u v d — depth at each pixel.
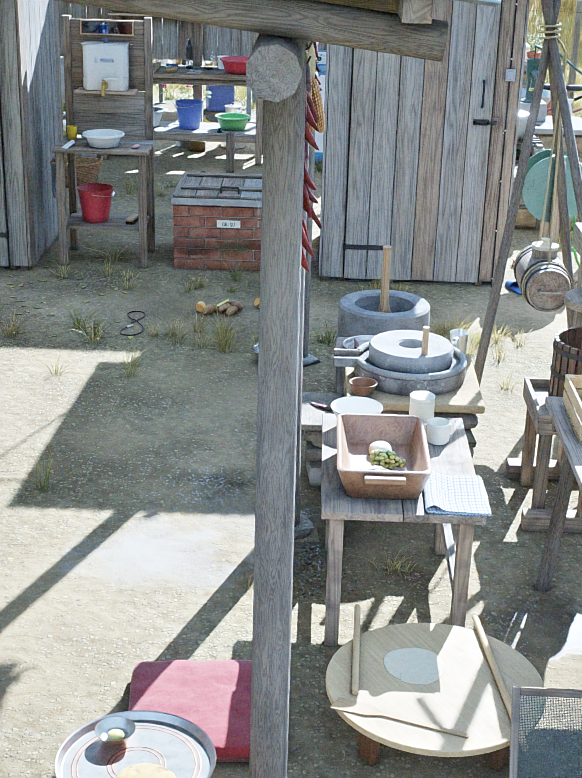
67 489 5.574
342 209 8.390
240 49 12.156
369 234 8.425
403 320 6.286
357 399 4.961
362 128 8.167
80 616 4.626
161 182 11.183
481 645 4.145
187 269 8.737
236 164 11.971
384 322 6.278
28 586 4.810
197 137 11.911
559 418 4.571
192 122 11.971
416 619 4.670
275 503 3.233
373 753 3.873
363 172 8.273
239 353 7.225
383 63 8.013
